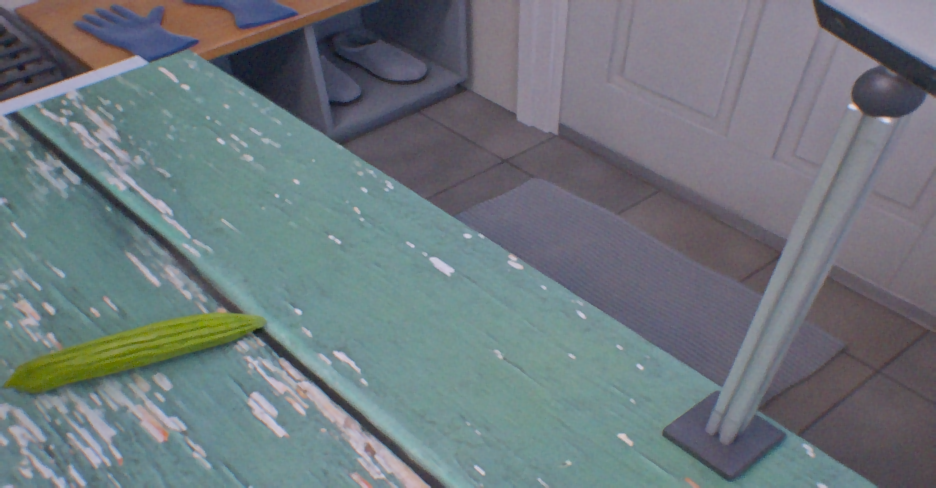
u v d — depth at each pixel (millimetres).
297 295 765
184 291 772
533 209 1889
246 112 973
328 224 833
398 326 737
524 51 1961
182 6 1732
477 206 1899
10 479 636
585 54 1852
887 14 343
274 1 1717
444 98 2227
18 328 744
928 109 1360
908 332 1628
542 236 1831
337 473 634
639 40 1715
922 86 344
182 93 1004
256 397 686
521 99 2082
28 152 928
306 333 733
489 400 679
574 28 1826
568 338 723
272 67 1985
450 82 2141
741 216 1807
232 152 920
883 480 1403
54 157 920
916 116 1382
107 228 836
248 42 1658
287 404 680
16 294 774
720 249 1800
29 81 1817
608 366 701
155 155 919
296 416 672
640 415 666
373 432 659
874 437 1462
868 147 385
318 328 737
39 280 786
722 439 631
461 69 2135
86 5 1744
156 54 1578
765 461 634
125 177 893
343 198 861
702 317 1657
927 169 1427
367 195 863
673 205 1904
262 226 833
